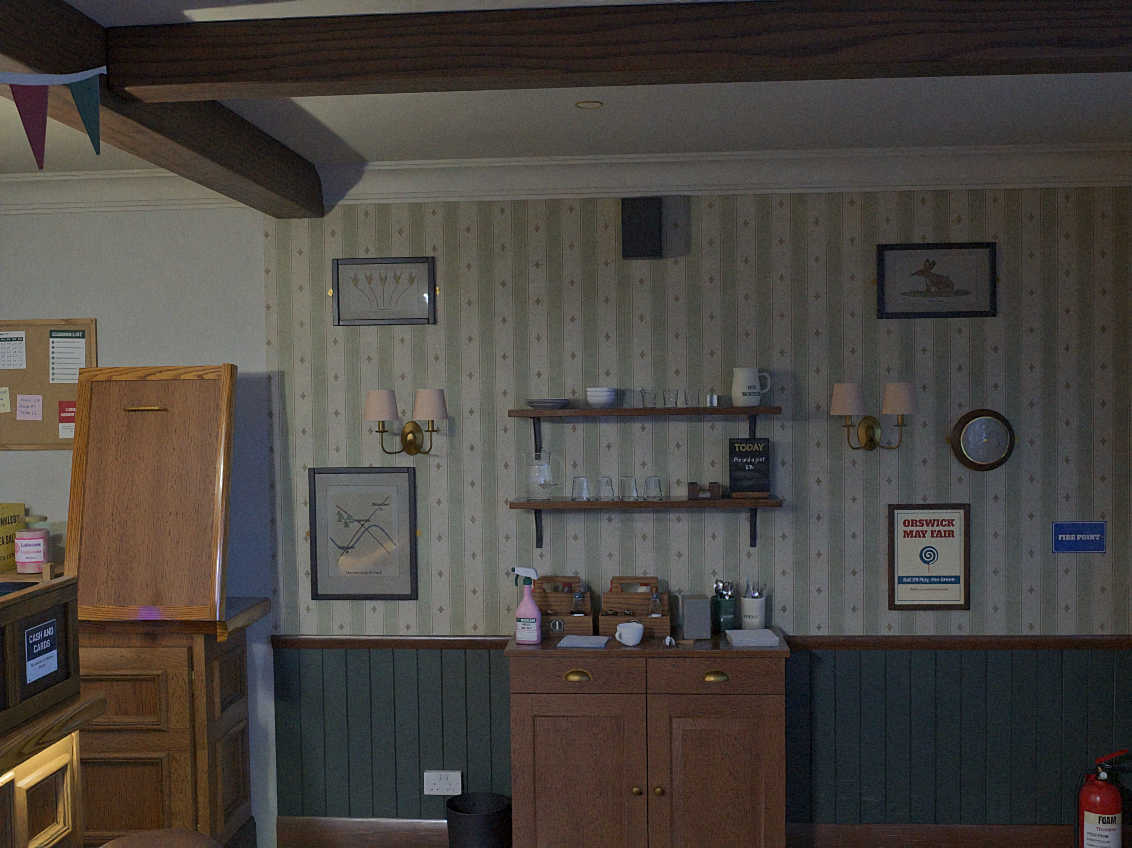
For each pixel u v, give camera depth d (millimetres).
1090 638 4321
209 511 4129
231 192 3872
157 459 4176
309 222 4496
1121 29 2510
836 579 4401
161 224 4539
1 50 2236
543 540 4476
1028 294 4313
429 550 4509
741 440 4303
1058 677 4355
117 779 4127
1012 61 2545
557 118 3690
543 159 4305
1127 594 4326
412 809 4551
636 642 4099
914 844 4398
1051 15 2519
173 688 4101
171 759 4110
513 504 4277
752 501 4214
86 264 4566
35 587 2950
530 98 3428
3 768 2652
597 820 4090
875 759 4415
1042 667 4358
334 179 4437
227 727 4351
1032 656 4359
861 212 4346
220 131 3399
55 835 3052
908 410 4194
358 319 4478
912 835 4397
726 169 4333
